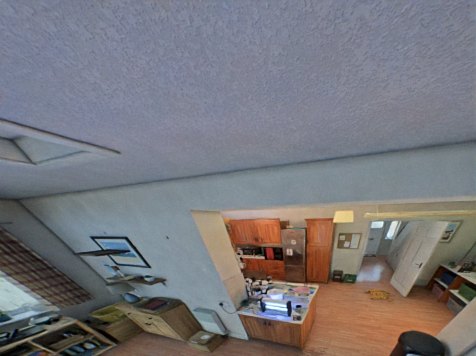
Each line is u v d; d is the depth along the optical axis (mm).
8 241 1606
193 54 263
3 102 356
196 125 458
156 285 2045
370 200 805
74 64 275
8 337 1575
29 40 238
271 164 793
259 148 613
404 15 219
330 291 3846
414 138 562
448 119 456
